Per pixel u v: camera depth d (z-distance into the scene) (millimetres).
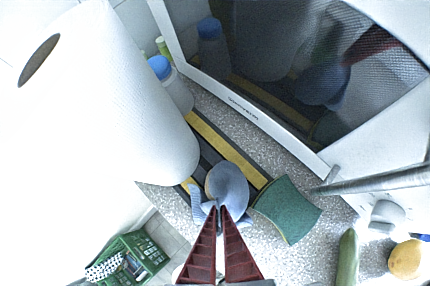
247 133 278
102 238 791
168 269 1058
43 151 65
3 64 117
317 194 173
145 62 103
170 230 1125
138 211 956
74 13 64
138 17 253
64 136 65
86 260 788
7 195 231
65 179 378
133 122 100
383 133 93
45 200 348
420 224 101
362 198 174
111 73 69
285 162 259
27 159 249
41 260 437
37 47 64
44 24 136
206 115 295
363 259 202
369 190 91
